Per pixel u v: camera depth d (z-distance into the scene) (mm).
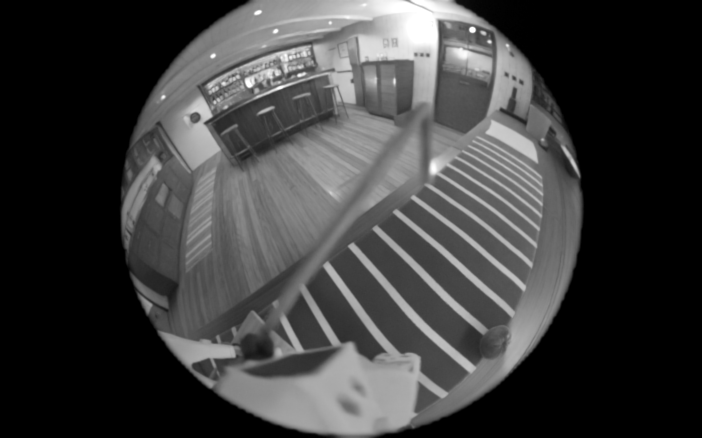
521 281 162
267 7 469
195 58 647
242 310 218
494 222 250
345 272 246
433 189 330
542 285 133
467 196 303
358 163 1896
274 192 1796
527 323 106
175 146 2570
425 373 127
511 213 252
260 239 1375
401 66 1808
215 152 3595
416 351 153
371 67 2115
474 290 187
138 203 930
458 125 2094
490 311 156
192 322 807
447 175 352
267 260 1221
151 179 1441
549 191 252
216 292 1047
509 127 527
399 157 1861
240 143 2401
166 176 1598
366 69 2229
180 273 1188
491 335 113
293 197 1679
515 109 1095
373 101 2660
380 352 162
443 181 341
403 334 173
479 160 375
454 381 100
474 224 259
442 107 2121
